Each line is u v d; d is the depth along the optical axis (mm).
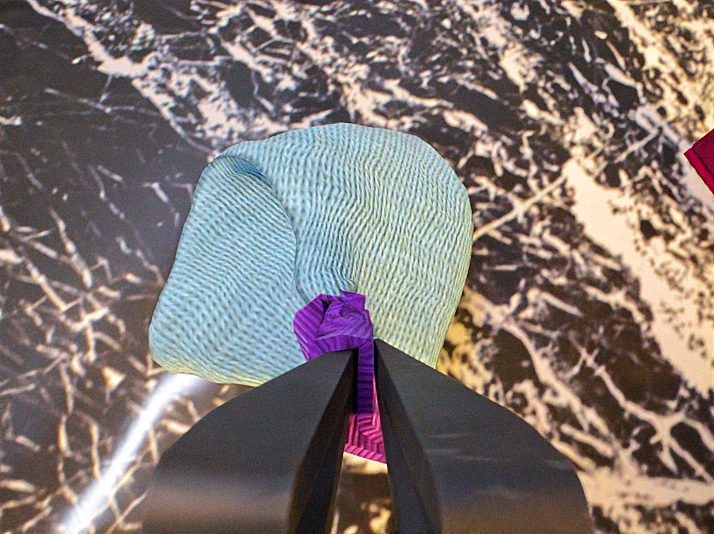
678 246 197
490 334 190
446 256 160
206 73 227
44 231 209
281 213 162
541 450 74
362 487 177
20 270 204
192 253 149
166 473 69
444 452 74
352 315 138
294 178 142
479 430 81
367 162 154
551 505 66
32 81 230
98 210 210
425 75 223
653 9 228
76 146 219
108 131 221
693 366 184
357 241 147
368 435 135
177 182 213
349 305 138
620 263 196
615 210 202
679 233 198
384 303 151
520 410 182
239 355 143
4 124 224
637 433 179
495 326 191
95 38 235
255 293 146
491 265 198
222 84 225
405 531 99
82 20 238
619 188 205
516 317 192
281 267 150
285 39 231
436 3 233
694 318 189
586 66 221
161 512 67
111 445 184
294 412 88
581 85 219
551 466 70
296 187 141
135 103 224
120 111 223
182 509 67
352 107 220
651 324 189
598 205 203
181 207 209
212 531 66
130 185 213
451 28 229
